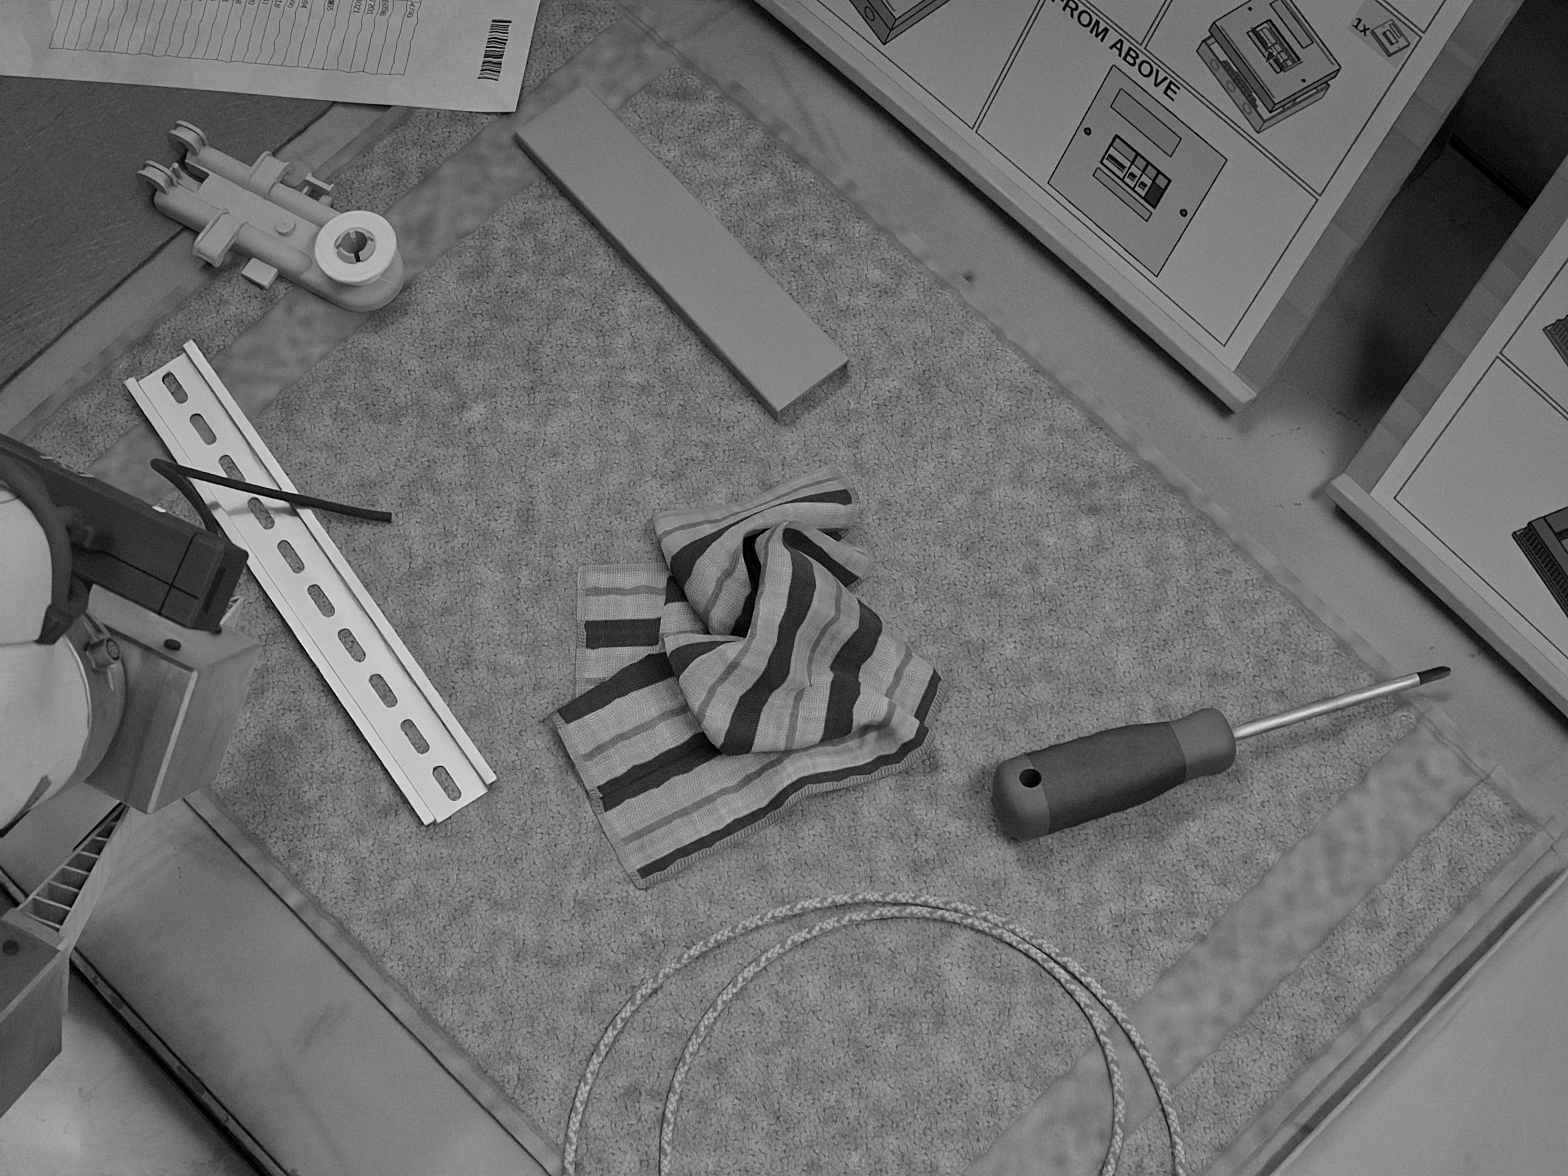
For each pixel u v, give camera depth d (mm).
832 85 1208
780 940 1124
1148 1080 1112
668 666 1134
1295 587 1154
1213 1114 1109
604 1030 1117
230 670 968
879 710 1119
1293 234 1108
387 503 1163
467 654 1149
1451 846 1131
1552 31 1214
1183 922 1125
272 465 1159
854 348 1176
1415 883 1128
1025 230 1192
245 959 1129
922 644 1149
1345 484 1149
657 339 1178
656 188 1181
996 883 1129
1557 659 1134
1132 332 1182
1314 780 1137
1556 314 1050
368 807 1136
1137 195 1146
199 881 1135
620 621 1150
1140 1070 1113
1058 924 1125
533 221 1190
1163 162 1129
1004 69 1153
